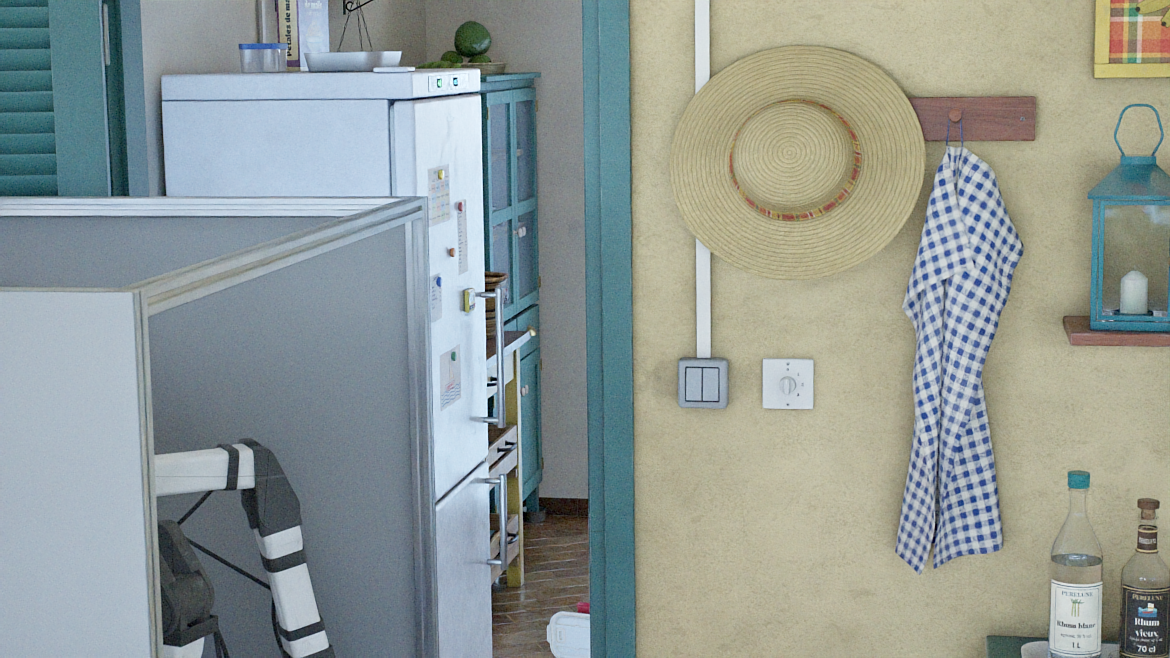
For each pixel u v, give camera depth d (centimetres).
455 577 514.7
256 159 477.6
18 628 195.5
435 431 492.5
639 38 312.5
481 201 537.1
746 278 314.9
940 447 301.3
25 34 324.7
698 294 315.6
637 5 311.8
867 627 319.5
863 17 305.1
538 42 727.4
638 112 314.3
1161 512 307.4
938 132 303.8
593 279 319.8
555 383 745.7
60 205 312.2
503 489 545.0
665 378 320.0
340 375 310.8
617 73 312.6
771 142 295.3
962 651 317.0
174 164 482.0
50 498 192.8
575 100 727.9
